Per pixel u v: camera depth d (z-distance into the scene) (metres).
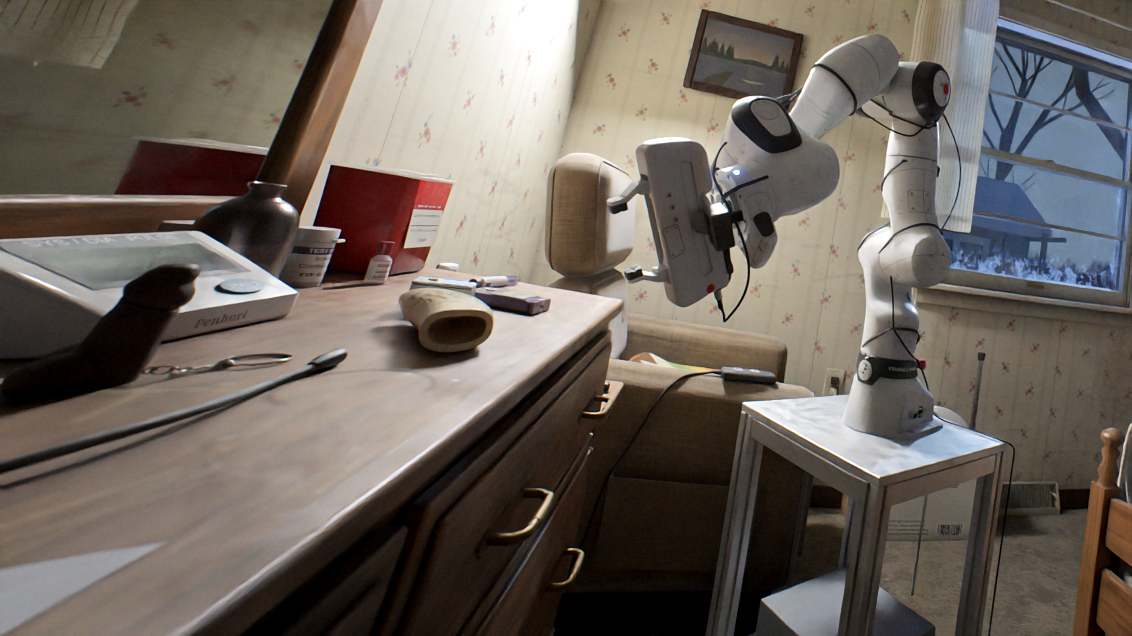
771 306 2.043
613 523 1.085
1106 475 1.284
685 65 2.054
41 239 0.398
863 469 0.857
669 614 1.218
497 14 1.195
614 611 1.195
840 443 0.957
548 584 0.647
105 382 0.332
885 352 1.079
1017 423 2.298
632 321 1.756
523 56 1.391
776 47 2.160
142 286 0.339
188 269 0.351
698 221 0.659
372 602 0.270
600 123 1.928
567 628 1.137
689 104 2.042
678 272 0.659
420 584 0.321
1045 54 2.768
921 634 1.002
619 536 1.085
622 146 1.944
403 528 0.295
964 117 2.317
